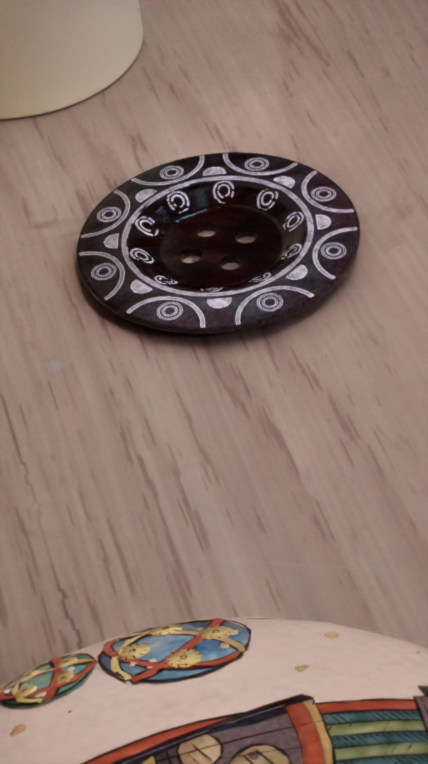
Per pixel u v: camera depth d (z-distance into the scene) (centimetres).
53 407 31.7
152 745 19.6
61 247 34.7
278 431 30.7
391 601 28.0
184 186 35.0
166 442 30.8
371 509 29.3
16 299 33.8
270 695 20.1
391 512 29.2
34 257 34.6
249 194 34.8
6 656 27.9
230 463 30.3
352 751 19.4
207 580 28.6
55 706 20.5
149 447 30.8
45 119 37.7
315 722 19.7
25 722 20.4
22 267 34.4
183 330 32.2
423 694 20.3
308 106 37.2
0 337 33.1
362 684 20.3
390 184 35.2
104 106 37.9
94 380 32.1
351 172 35.5
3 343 33.0
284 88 37.7
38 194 36.0
